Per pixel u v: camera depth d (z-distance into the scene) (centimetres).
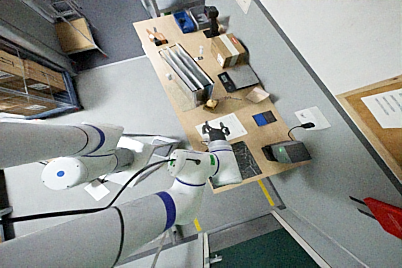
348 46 36.2
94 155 45.3
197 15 90.8
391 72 31.3
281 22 50.7
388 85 32.0
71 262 13.3
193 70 52.9
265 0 52.6
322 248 91.8
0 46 119.4
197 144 73.4
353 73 37.9
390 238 50.4
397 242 48.6
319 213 87.3
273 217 136.8
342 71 40.1
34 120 167.6
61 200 147.6
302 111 56.4
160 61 84.9
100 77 181.1
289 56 54.2
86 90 176.8
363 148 44.5
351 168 51.8
